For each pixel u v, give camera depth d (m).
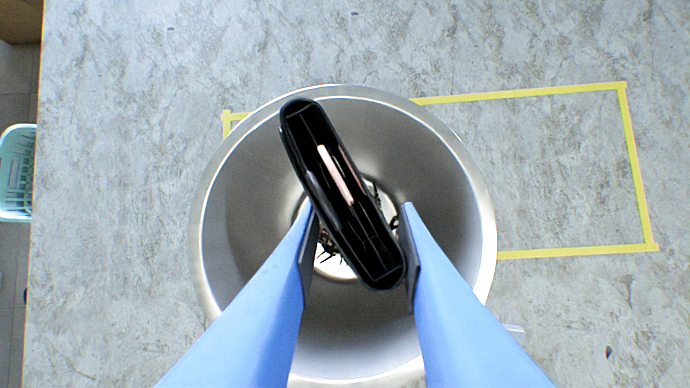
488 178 0.629
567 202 0.618
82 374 0.613
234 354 0.056
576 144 0.631
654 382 0.574
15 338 1.531
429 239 0.089
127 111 0.674
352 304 0.488
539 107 0.642
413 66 0.662
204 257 0.300
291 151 0.098
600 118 0.635
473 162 0.298
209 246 0.312
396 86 0.659
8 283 1.564
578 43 0.655
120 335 0.619
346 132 0.406
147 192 0.651
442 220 0.393
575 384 0.579
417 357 0.281
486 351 0.056
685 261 0.597
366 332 0.377
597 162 0.625
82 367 0.614
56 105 0.682
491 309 0.599
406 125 0.329
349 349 0.339
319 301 0.482
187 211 0.643
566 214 0.615
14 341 1.529
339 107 0.332
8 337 1.533
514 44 0.660
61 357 0.618
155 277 0.630
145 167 0.658
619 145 0.627
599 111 0.637
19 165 1.235
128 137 0.667
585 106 0.639
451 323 0.062
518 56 0.657
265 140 0.345
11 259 1.578
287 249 0.085
